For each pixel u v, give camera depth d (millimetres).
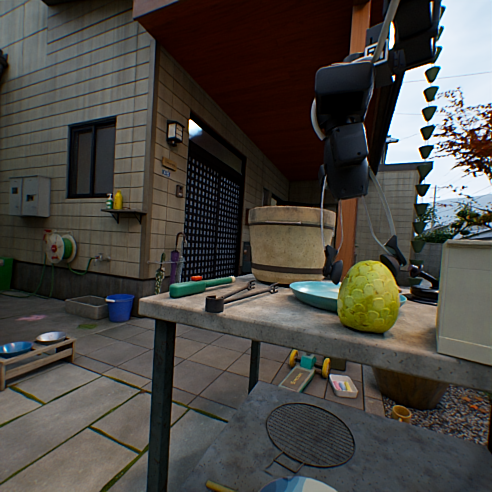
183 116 2910
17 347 1411
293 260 721
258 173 5136
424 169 1395
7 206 3494
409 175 6246
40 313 2479
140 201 2529
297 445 731
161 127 2594
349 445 743
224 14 2138
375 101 3240
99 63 2756
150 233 2553
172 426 1094
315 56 2543
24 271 3340
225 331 431
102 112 2740
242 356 1811
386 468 672
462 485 636
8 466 861
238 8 2076
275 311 472
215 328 439
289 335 387
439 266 8971
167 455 543
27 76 3294
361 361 348
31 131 3263
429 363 317
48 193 3090
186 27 2293
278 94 3219
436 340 366
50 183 3102
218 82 3053
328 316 460
